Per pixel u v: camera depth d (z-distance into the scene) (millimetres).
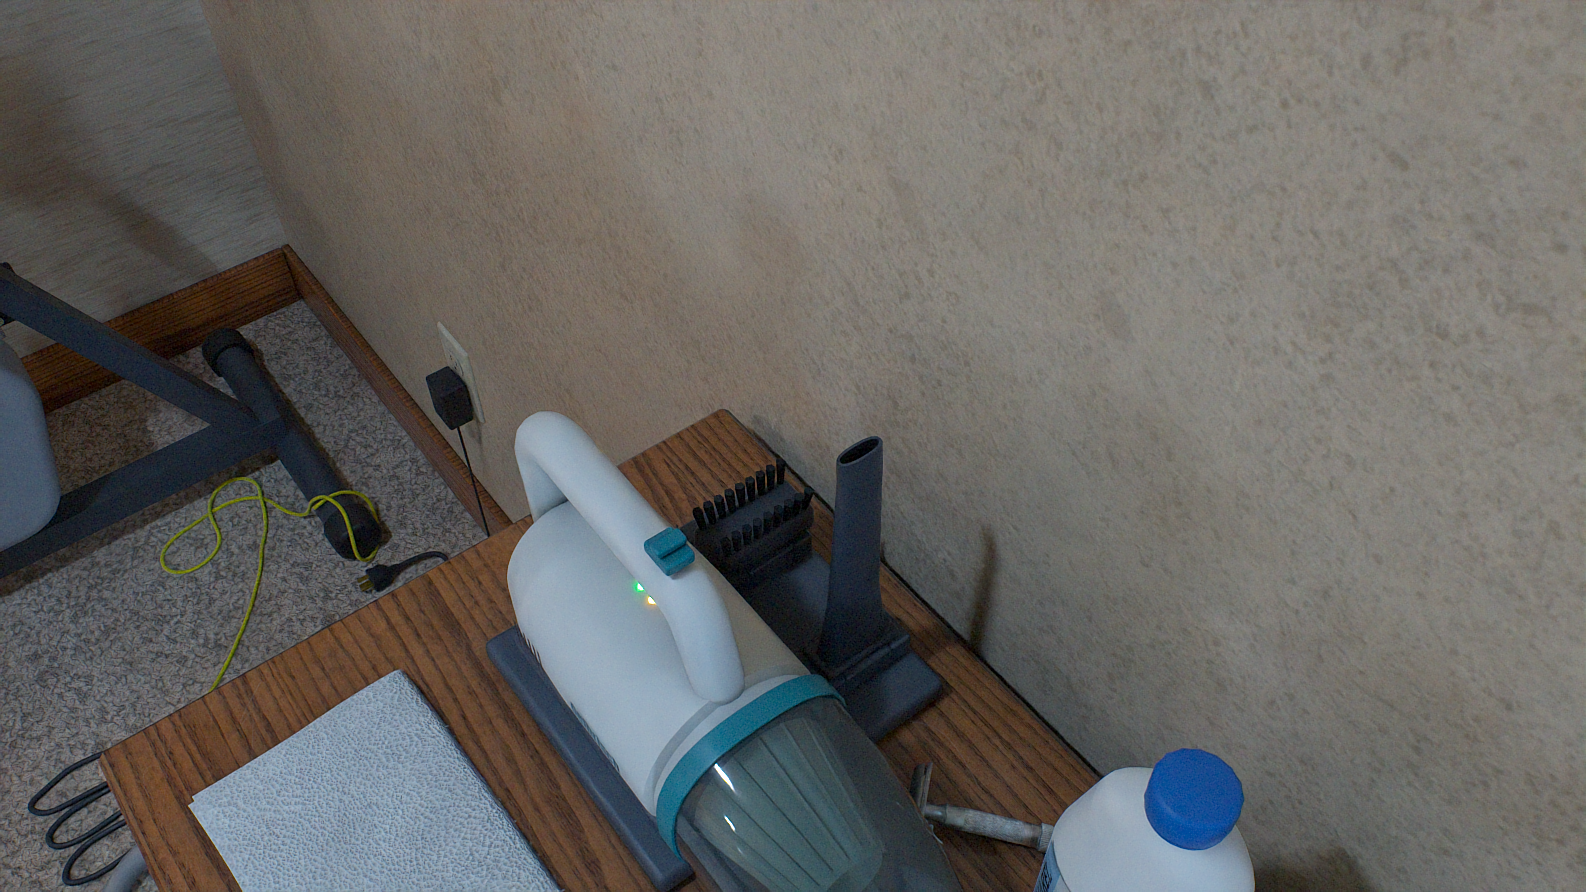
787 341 837
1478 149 400
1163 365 561
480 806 721
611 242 998
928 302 685
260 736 757
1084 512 660
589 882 700
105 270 1939
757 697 629
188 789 736
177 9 1777
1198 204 502
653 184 889
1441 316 438
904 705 750
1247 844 683
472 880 691
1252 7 441
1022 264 606
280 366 2069
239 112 1920
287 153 1788
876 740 747
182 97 1854
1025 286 612
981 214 613
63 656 1729
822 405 840
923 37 587
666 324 987
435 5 1063
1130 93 503
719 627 609
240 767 745
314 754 737
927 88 602
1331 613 549
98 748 1642
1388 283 449
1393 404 472
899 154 643
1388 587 516
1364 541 515
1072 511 668
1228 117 471
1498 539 462
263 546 1839
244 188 1998
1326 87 432
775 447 931
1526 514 448
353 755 736
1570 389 413
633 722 643
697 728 629
